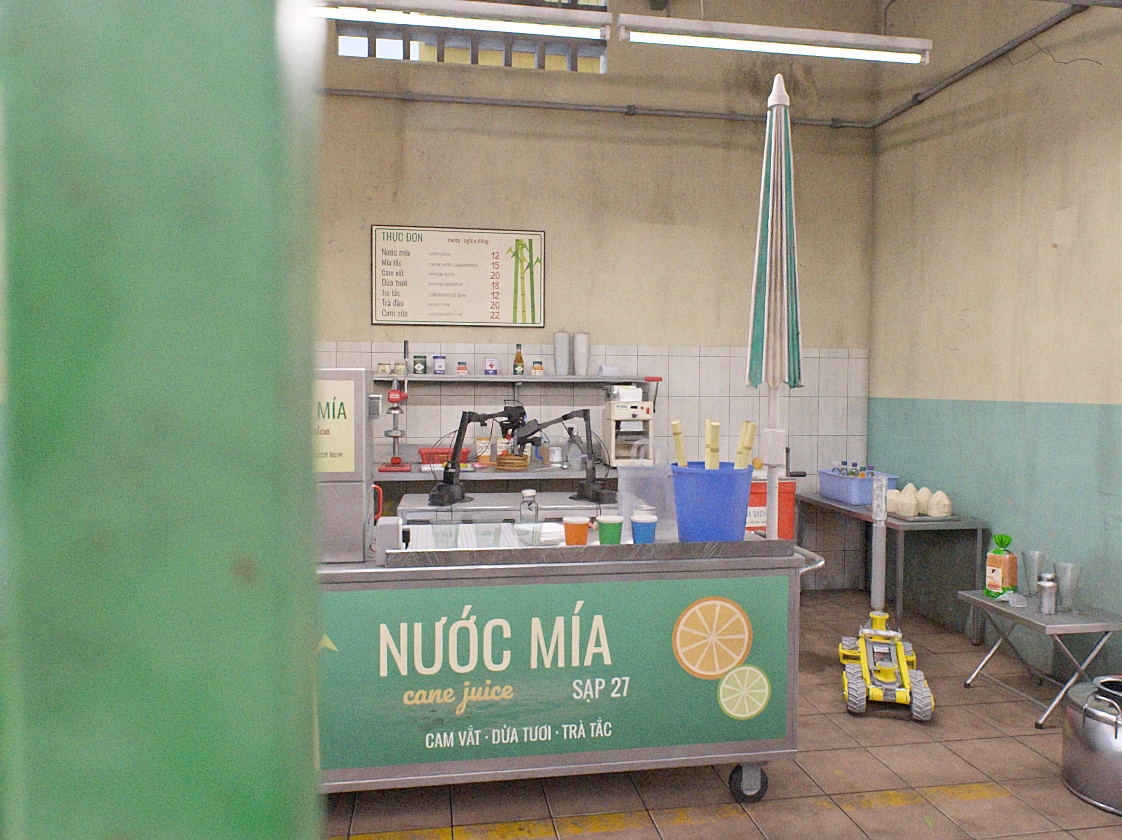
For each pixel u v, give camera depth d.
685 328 4.991
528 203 4.805
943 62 4.451
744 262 5.037
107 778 0.175
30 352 0.170
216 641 0.178
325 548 2.293
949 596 4.400
